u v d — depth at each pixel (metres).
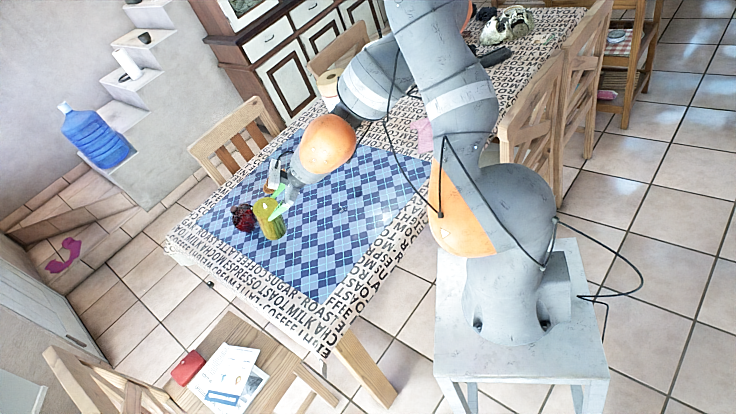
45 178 3.323
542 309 0.951
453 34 0.730
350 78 0.877
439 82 0.751
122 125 3.016
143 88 2.974
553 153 1.903
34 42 3.040
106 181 3.275
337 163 1.009
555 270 0.910
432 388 1.725
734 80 2.369
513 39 1.929
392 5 0.735
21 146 3.155
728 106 2.254
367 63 0.849
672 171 2.082
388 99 0.867
